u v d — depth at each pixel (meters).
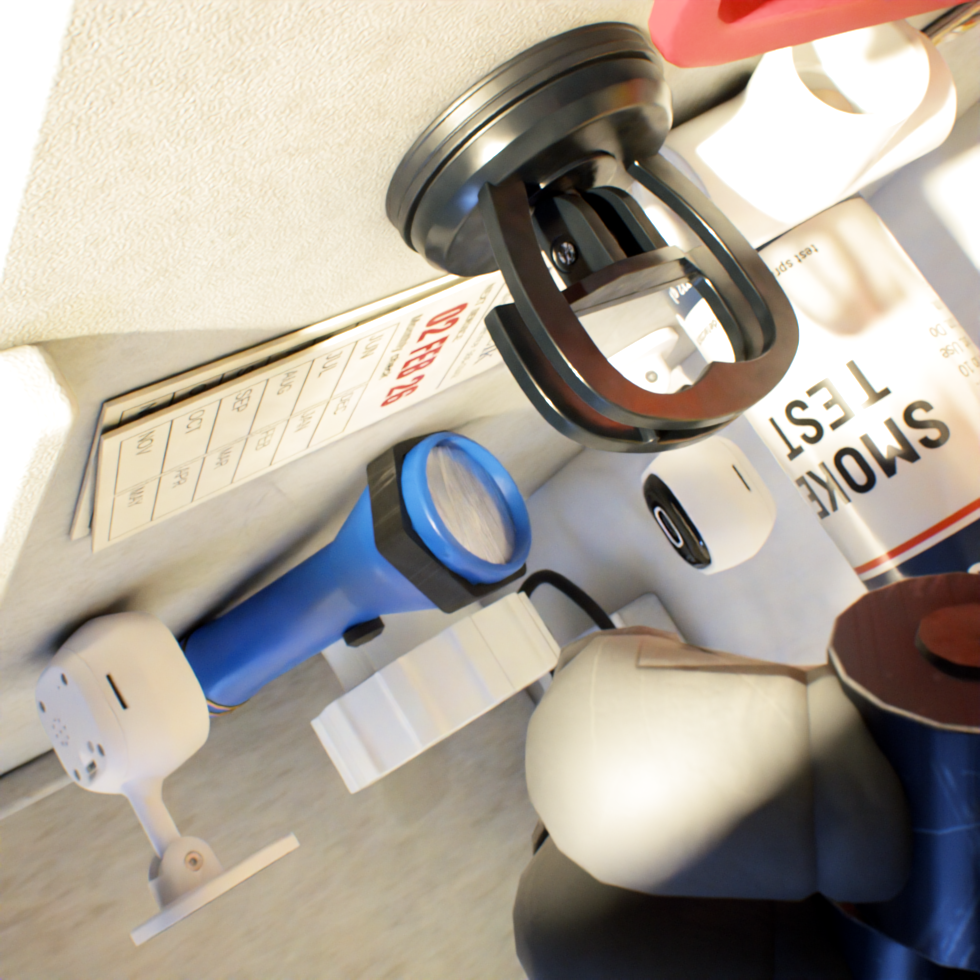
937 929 0.058
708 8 0.144
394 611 0.393
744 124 0.253
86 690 0.339
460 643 0.481
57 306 0.184
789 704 0.058
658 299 0.408
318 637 0.413
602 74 0.197
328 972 0.583
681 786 0.058
